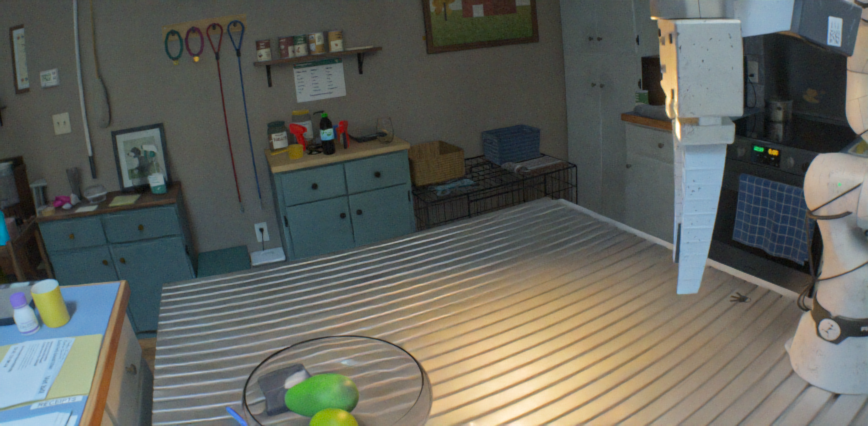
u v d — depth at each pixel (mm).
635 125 2604
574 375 794
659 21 322
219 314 1088
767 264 1763
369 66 2902
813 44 227
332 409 540
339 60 2829
